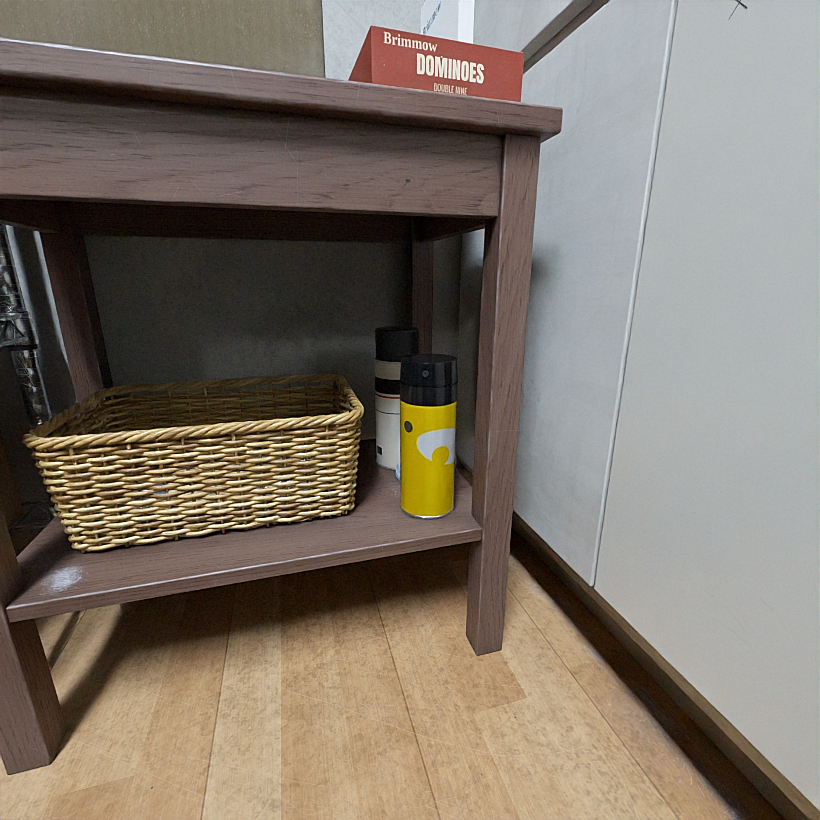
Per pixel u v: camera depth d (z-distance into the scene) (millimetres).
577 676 492
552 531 502
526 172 375
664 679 474
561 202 441
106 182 301
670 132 315
